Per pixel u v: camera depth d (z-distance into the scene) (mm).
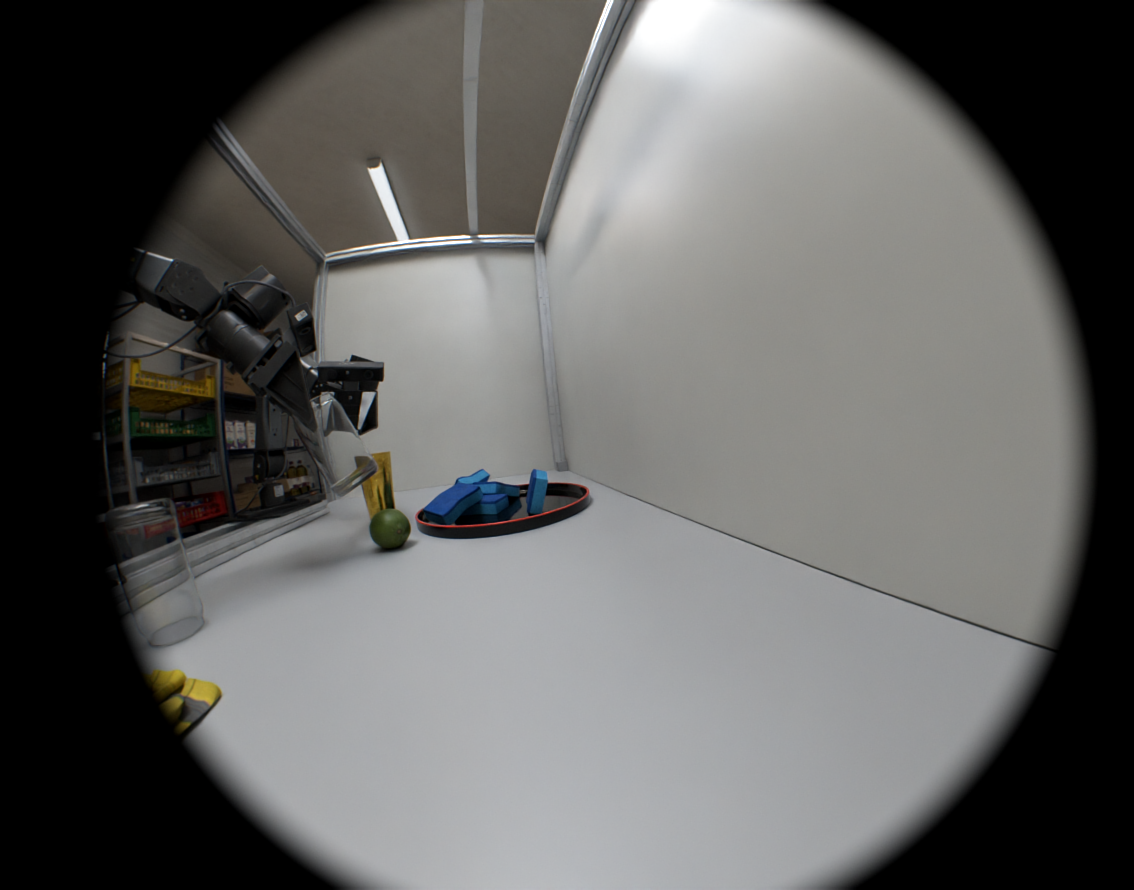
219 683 93
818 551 224
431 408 1051
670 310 396
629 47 292
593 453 823
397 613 225
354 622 204
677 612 209
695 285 335
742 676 134
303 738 84
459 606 242
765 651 149
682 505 438
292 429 2419
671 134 292
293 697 108
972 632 91
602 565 310
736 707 115
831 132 127
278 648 148
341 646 169
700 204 289
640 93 317
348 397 455
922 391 132
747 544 307
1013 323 70
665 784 82
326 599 237
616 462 671
